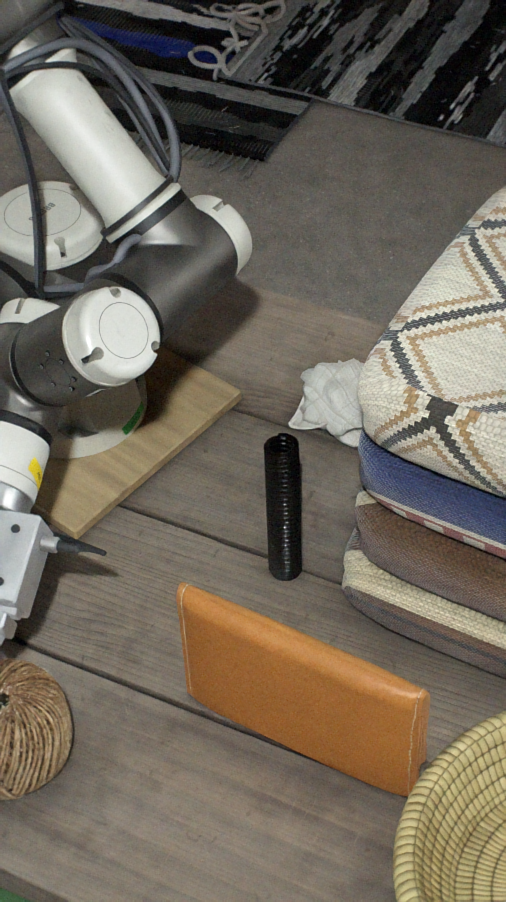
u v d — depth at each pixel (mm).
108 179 1132
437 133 2936
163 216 1134
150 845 1140
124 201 1135
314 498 1359
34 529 1111
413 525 1180
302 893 1111
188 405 1423
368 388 1116
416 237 2736
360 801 1159
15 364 1130
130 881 1121
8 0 1094
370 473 1162
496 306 1159
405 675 1232
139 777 1178
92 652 1257
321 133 2948
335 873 1120
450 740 1191
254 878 1120
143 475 1370
